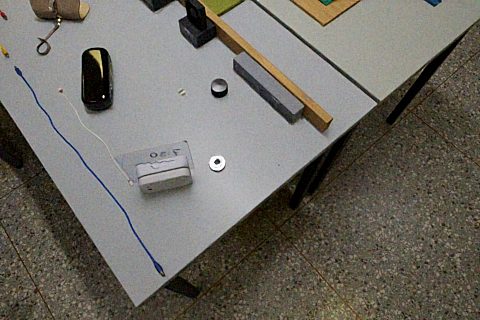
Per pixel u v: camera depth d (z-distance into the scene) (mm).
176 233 635
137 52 820
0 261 1378
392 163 1541
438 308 1287
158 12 875
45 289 1332
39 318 1288
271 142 713
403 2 880
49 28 856
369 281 1331
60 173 689
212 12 818
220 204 657
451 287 1318
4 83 785
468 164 1535
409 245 1387
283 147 708
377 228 1418
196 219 645
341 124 729
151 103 757
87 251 1391
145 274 605
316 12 857
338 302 1300
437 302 1296
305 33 839
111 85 757
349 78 790
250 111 746
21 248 1399
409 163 1540
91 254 1386
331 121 701
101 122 738
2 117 1668
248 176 681
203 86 775
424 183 1499
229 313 1288
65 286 1335
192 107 752
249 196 664
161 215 650
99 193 670
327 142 711
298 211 1452
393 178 1511
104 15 873
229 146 710
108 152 707
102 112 749
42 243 1407
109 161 699
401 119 1638
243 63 756
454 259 1362
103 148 711
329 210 1452
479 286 1318
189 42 831
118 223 644
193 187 673
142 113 747
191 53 817
